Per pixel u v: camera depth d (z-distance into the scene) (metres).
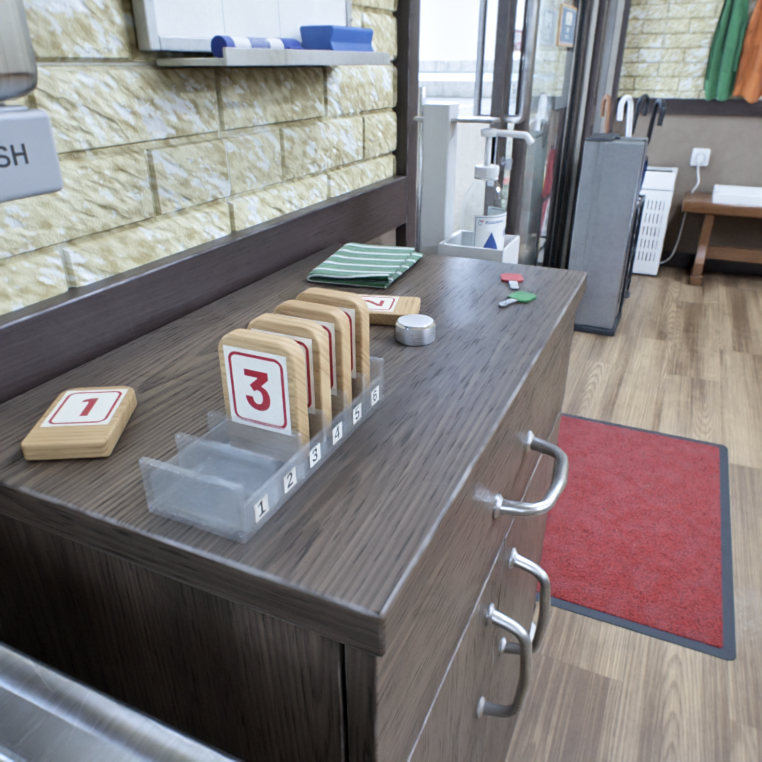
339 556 0.319
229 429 0.393
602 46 2.735
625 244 2.661
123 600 0.381
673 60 3.383
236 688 0.368
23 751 0.258
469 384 0.490
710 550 1.580
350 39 0.749
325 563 0.315
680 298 3.283
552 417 0.755
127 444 0.414
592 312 2.834
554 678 1.258
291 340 0.357
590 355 2.647
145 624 0.382
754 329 2.898
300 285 0.710
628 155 2.523
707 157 3.459
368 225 0.987
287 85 0.764
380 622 0.287
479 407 0.457
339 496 0.364
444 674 0.461
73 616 0.416
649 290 3.400
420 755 0.438
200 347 0.556
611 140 2.527
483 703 0.645
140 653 0.399
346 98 0.895
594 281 2.775
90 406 0.433
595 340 2.790
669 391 2.355
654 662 1.291
